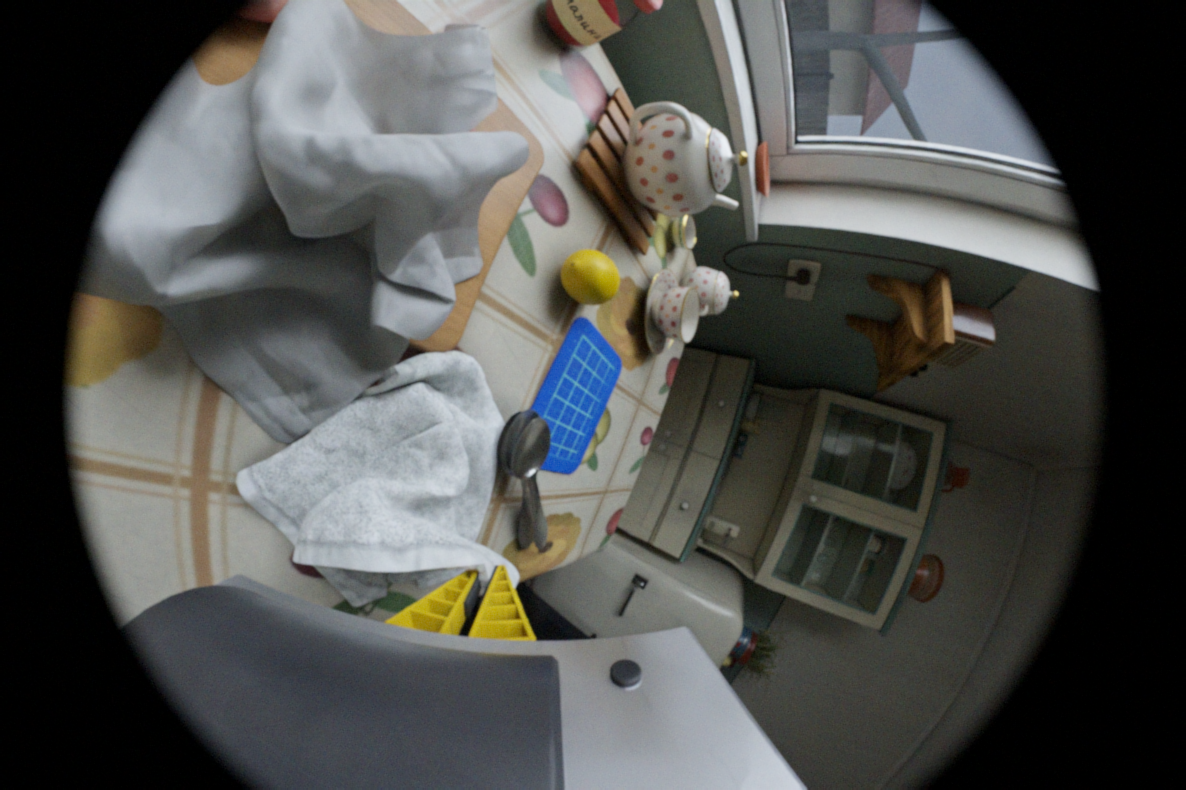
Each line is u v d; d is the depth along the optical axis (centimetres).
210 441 7.3
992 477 59.1
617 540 123.1
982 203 19.2
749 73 27.8
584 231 26.1
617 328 36.0
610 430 41.9
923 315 34.9
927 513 63.8
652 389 51.2
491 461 21.6
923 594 55.6
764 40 20.4
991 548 50.2
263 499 9.1
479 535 25.4
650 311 41.4
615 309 34.5
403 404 13.9
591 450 38.9
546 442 24.5
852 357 76.5
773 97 29.3
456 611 7.3
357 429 12.8
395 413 13.8
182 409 6.0
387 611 17.3
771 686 90.8
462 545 10.5
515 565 31.2
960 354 31.4
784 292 66.9
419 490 14.2
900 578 62.6
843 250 41.2
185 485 6.1
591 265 21.7
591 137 20.9
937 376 41.7
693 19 17.0
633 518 124.5
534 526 27.6
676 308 36.5
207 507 7.1
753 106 33.2
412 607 6.9
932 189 25.6
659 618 90.8
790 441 129.3
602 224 28.0
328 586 13.3
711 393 120.6
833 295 56.7
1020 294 18.2
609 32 13.1
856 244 39.2
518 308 22.7
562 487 35.5
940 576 53.0
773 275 59.2
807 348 87.9
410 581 19.3
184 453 6.1
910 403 78.1
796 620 99.6
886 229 32.7
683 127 18.5
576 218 24.7
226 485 8.0
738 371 116.1
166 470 5.3
